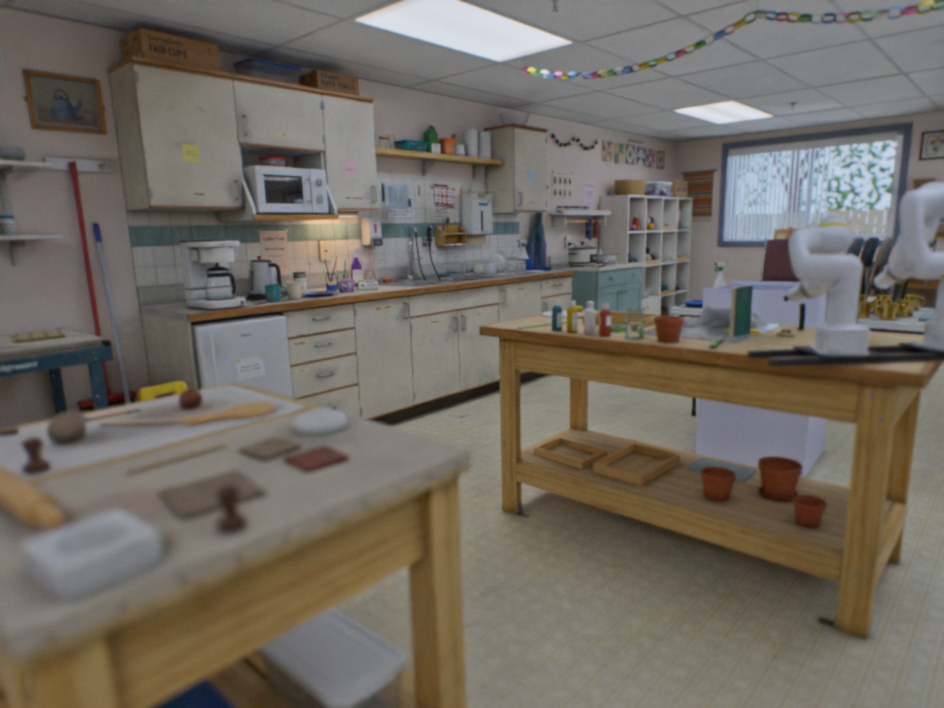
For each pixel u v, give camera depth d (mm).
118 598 808
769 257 5610
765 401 2003
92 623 788
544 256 6052
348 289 3879
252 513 1023
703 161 7818
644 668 1818
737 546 2146
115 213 3268
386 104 4495
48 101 2990
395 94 4545
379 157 4503
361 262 4483
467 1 2906
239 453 1308
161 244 3450
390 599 2194
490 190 5344
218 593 961
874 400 1798
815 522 2098
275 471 1202
